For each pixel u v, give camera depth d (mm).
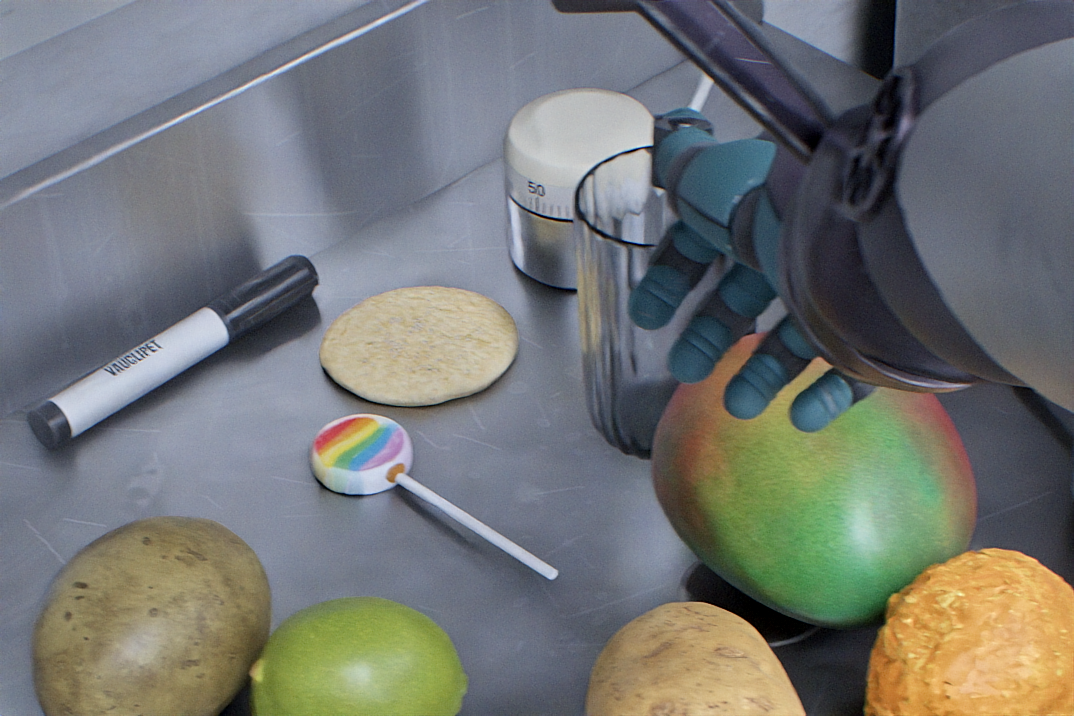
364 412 1080
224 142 1094
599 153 1088
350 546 1025
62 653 906
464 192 1182
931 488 922
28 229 1055
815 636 972
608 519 1025
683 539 969
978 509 1013
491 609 994
